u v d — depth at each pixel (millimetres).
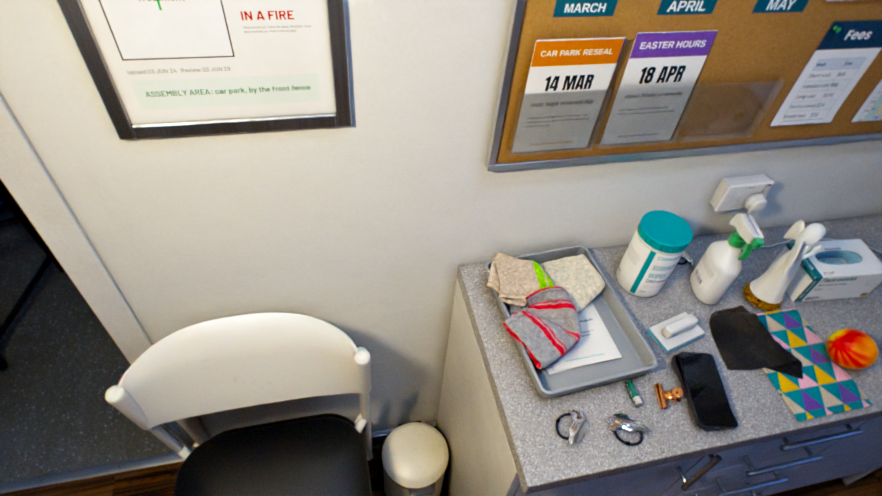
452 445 1537
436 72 835
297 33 738
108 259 964
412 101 864
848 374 1078
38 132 764
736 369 1068
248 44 734
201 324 1034
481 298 1138
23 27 662
